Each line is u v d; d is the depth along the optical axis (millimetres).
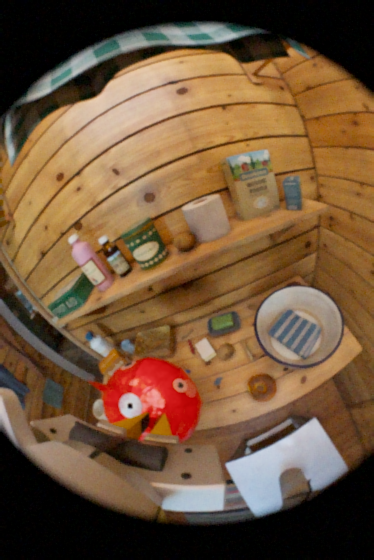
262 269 613
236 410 336
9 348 450
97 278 385
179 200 415
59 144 207
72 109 142
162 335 670
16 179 184
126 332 715
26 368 547
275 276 650
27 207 274
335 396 484
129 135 276
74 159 263
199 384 456
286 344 428
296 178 309
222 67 142
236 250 542
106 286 409
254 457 225
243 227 374
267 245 549
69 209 348
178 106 243
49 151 204
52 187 284
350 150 175
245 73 154
